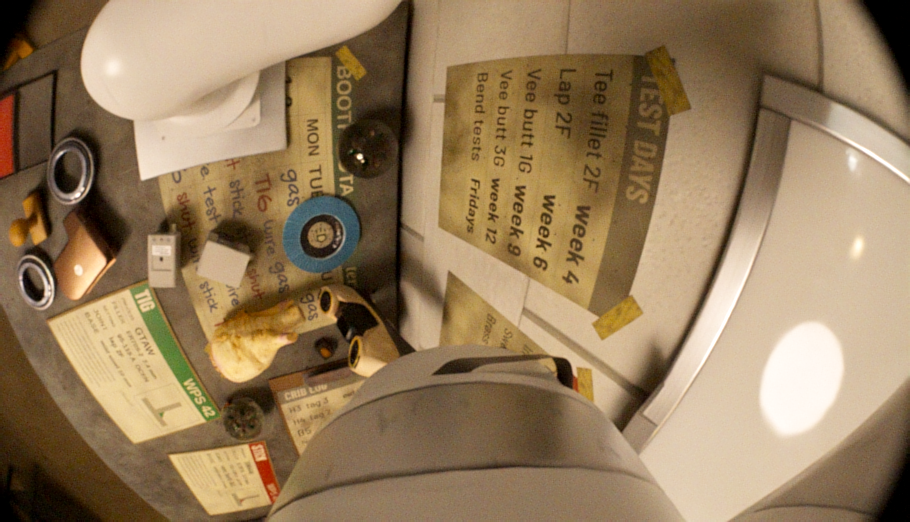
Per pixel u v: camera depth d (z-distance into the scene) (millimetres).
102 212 233
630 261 220
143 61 65
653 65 161
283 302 435
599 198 231
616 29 173
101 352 275
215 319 388
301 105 342
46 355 201
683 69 146
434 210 439
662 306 205
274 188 371
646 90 173
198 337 380
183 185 295
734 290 144
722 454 155
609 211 226
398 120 428
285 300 438
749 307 140
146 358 330
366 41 346
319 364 533
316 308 484
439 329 499
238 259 345
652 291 211
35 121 111
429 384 51
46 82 102
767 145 108
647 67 165
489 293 378
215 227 342
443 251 442
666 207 189
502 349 101
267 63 117
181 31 68
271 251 404
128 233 267
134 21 51
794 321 112
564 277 278
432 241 460
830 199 82
